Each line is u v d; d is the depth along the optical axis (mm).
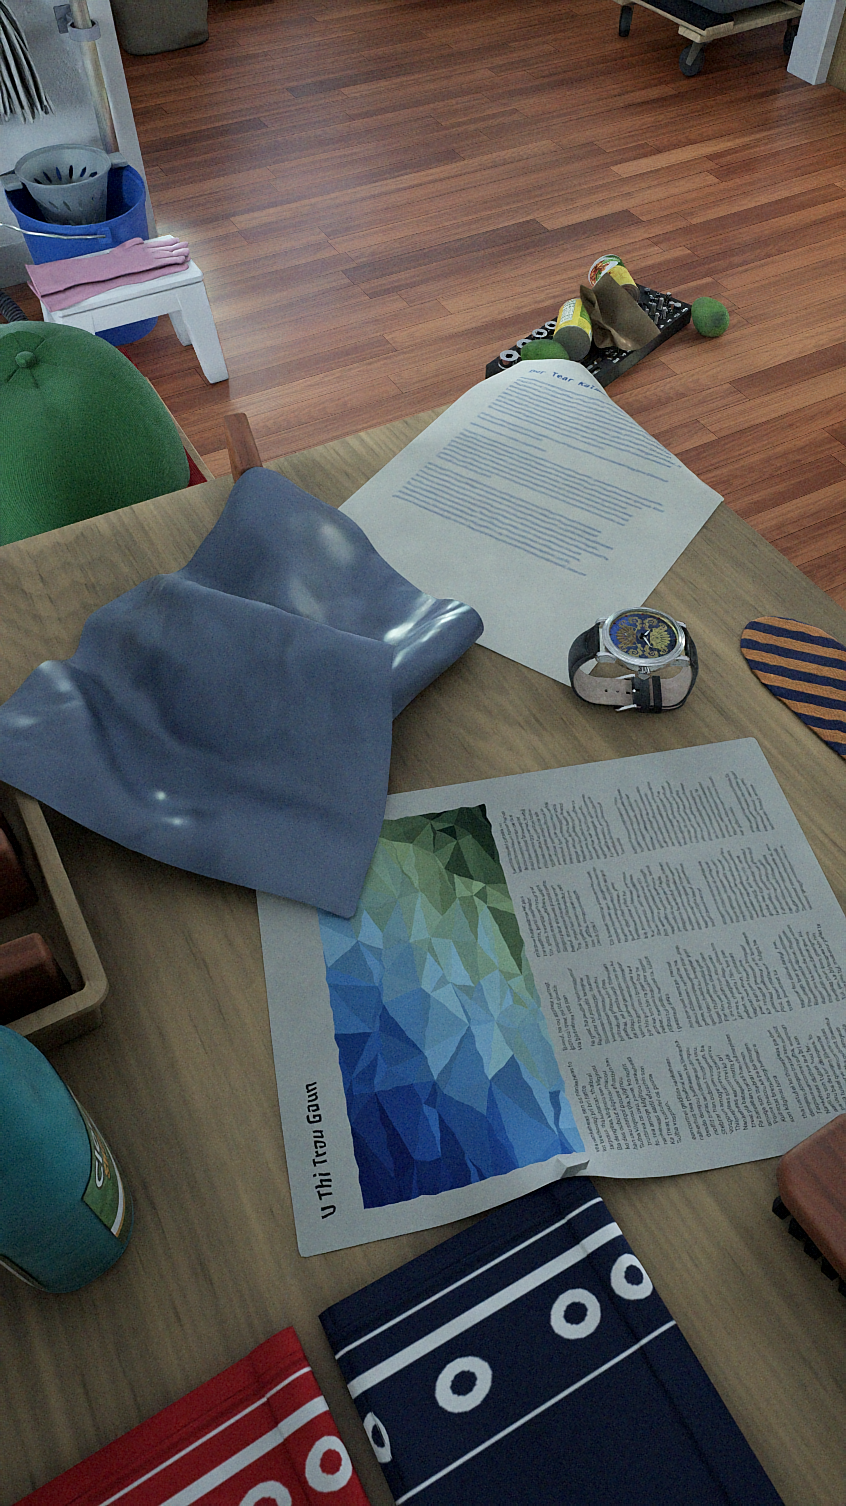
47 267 1933
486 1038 475
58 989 461
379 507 703
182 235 2495
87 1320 406
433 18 3342
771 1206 432
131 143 2263
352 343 2214
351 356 2185
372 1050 471
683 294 2332
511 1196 425
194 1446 374
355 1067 467
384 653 538
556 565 668
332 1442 371
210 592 563
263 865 511
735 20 2982
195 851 509
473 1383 384
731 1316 407
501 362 2088
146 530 689
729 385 2119
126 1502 364
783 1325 405
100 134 2163
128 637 596
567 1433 375
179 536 686
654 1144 444
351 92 2998
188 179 2670
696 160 2733
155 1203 432
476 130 2846
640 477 721
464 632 594
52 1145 350
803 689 601
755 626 632
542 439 749
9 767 509
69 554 675
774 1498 362
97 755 524
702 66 3028
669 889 522
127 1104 457
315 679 548
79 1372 396
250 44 3211
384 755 547
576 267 2405
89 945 460
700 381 2127
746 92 2990
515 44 3211
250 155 2754
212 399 2091
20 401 761
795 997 487
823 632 629
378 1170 440
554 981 492
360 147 2783
